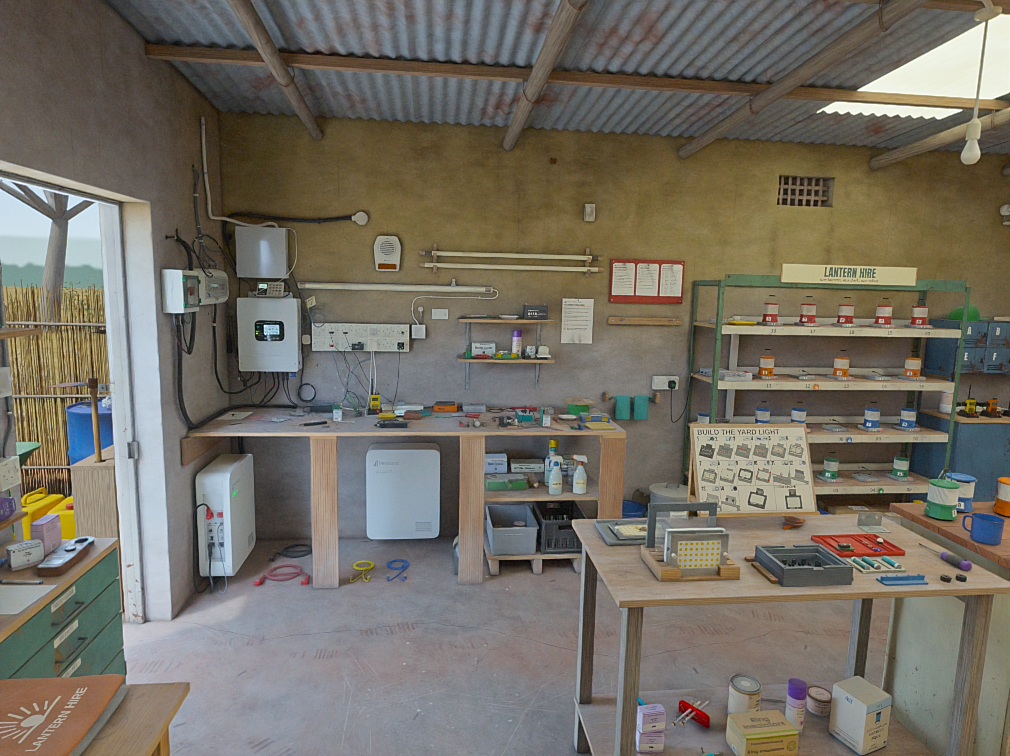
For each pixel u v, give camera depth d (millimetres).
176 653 2909
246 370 3872
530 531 3771
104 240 2900
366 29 2695
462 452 3537
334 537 3521
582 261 4179
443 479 4278
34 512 3663
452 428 3599
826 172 4283
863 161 4302
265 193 3893
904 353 4538
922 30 2602
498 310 4159
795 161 4248
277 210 3915
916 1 2107
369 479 4015
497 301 4150
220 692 2642
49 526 1856
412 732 2433
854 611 2432
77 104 2301
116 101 2584
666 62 2976
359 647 2992
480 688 2709
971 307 4331
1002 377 4656
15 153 1966
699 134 4079
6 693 1336
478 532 3614
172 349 3158
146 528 3105
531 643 3060
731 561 1876
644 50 2839
